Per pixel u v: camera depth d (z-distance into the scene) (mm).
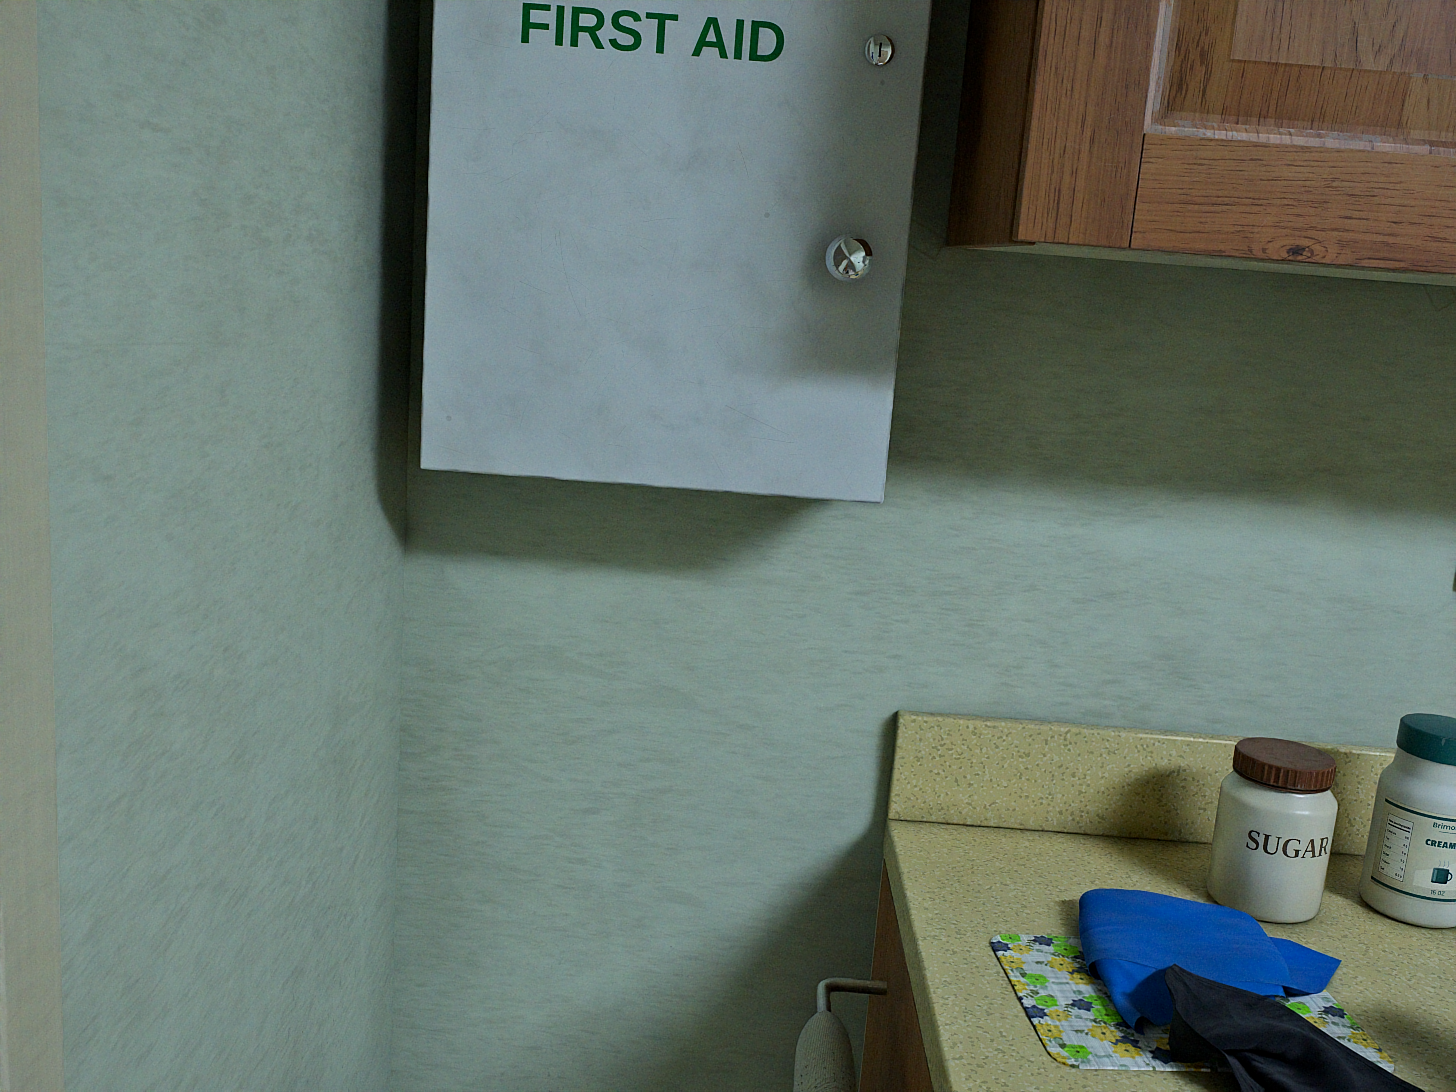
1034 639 1249
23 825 569
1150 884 1172
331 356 978
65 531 610
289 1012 999
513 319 1047
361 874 1175
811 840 1291
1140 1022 945
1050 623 1245
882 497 1071
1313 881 1109
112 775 677
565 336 1049
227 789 837
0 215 516
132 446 671
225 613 811
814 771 1277
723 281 1039
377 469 1126
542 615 1251
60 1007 614
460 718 1272
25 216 534
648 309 1044
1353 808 1256
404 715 1272
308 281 915
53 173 576
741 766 1277
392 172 1101
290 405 898
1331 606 1238
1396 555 1228
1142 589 1238
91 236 613
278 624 908
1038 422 1209
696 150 1020
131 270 655
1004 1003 962
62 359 596
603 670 1261
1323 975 1030
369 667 1149
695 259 1036
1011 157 893
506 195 1029
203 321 746
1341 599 1237
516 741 1276
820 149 1019
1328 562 1230
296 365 904
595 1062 1341
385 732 1221
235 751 846
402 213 1142
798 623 1249
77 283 604
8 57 514
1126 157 853
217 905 835
